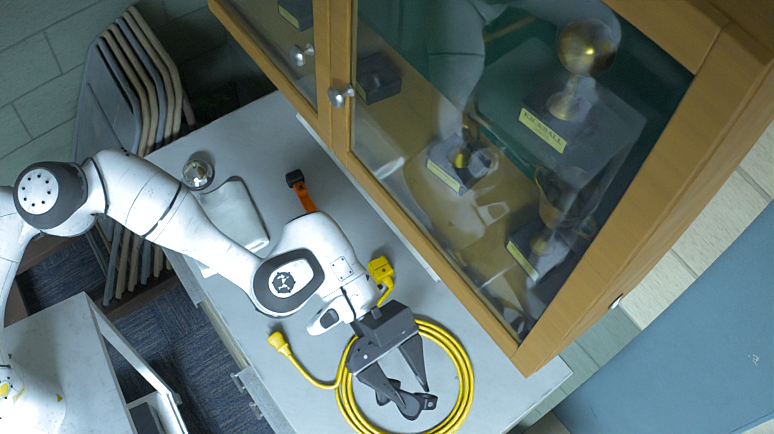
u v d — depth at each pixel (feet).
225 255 3.277
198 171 4.654
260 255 4.449
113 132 5.449
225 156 4.936
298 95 3.441
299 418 3.806
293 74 3.367
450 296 4.327
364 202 4.739
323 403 3.869
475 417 3.849
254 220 4.514
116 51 5.294
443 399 3.912
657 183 1.463
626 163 2.332
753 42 1.064
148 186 2.867
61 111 6.268
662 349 4.514
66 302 4.078
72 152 6.493
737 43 1.061
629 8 1.262
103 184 2.806
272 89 6.588
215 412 6.697
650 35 1.251
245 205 4.584
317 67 2.975
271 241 4.517
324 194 4.765
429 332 4.140
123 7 5.840
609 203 2.815
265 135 5.071
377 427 3.795
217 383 6.890
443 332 4.114
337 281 3.037
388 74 3.528
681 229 2.299
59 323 3.985
